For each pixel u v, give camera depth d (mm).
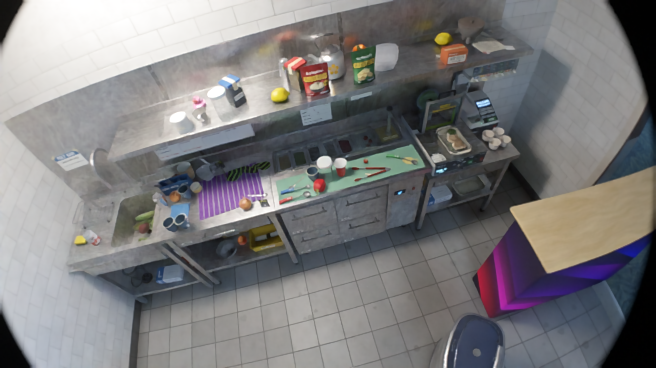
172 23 1402
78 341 1692
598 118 1690
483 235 2435
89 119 1663
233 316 2331
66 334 1615
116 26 1339
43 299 1532
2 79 1318
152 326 2357
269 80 1731
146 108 1697
